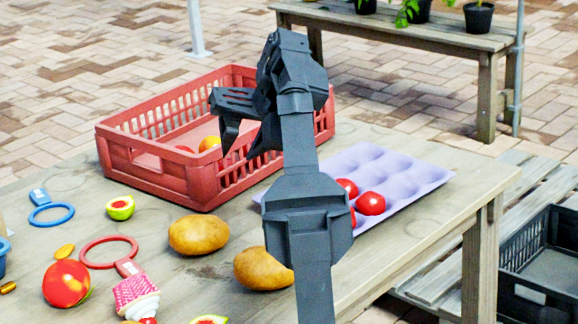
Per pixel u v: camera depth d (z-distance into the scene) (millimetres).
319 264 865
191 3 4736
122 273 1306
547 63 4295
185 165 1446
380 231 1376
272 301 1224
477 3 3405
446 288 2355
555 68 4223
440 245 1467
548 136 3513
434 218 1400
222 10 5757
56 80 4703
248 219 1449
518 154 3075
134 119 4074
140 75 4659
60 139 3928
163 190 1523
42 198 1559
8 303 1277
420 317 2468
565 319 2043
